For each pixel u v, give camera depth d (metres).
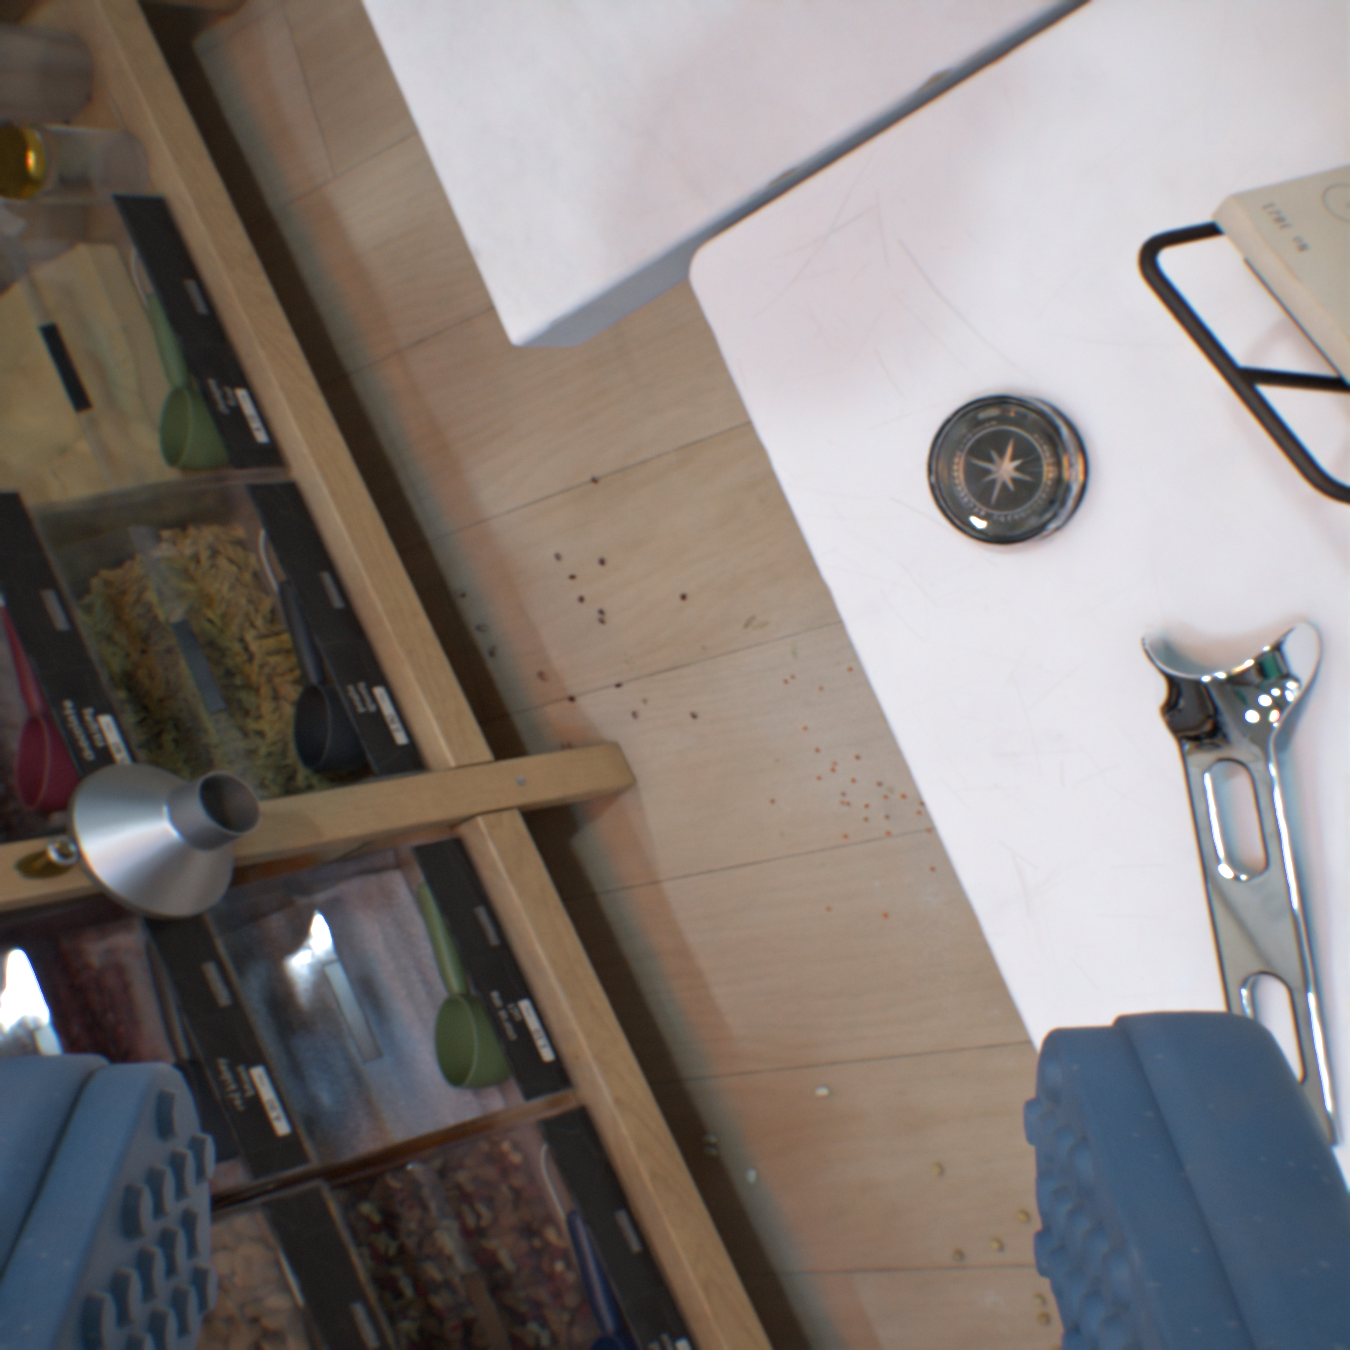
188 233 1.919
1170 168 0.575
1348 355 0.490
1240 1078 0.107
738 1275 1.921
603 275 0.706
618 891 1.947
